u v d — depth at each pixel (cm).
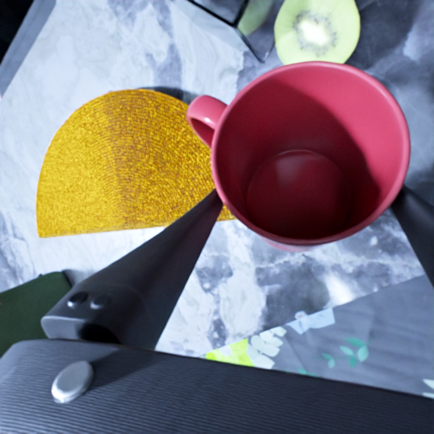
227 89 25.3
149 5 26.4
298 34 19.3
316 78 12.5
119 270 7.7
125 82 29.3
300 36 19.3
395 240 22.7
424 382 24.6
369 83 11.1
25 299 33.9
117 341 6.2
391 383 25.7
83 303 6.6
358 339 26.0
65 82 32.4
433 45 19.2
